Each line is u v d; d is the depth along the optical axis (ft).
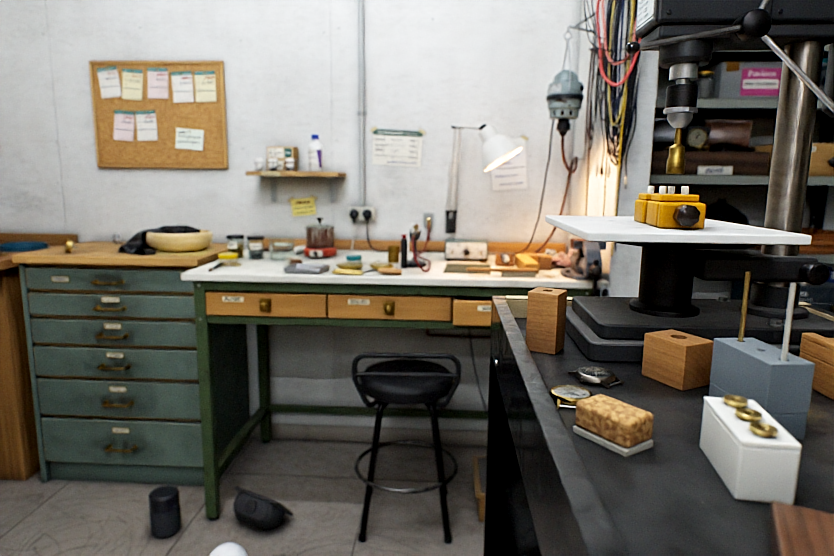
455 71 7.816
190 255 7.027
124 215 8.428
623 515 1.126
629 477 1.270
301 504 7.080
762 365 1.448
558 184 7.987
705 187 7.877
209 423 6.514
